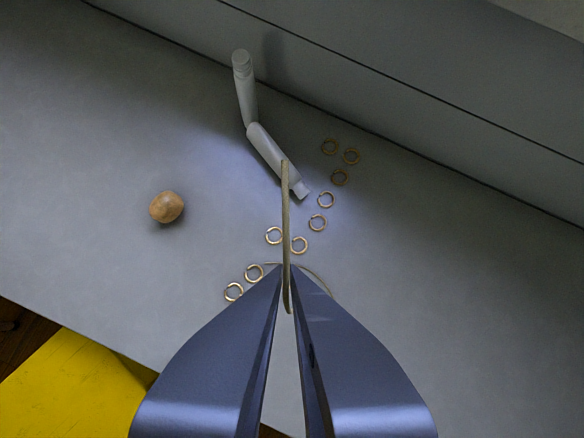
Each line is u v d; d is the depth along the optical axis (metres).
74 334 0.452
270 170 0.442
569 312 0.429
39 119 0.435
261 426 0.856
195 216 0.422
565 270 0.441
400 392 0.054
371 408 0.051
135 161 0.432
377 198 0.444
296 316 0.103
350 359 0.063
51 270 0.397
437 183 0.454
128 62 0.461
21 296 0.389
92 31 0.467
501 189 0.455
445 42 0.277
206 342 0.067
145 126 0.443
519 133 0.338
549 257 0.443
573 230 0.454
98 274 0.400
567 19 0.204
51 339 0.449
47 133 0.432
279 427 0.378
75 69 0.454
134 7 0.435
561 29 0.211
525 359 0.413
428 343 0.409
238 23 0.372
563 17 0.204
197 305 0.400
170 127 0.445
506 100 0.306
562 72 0.256
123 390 0.442
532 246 0.445
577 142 0.315
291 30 0.345
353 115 0.445
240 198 0.431
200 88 0.460
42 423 0.427
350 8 0.287
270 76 0.446
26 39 0.458
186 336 0.392
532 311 0.426
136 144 0.437
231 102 0.459
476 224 0.446
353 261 0.424
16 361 0.849
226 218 0.425
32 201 0.413
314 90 0.430
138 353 0.384
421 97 0.353
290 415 0.382
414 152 0.465
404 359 0.403
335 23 0.310
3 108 0.435
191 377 0.056
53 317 0.386
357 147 0.458
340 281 0.418
